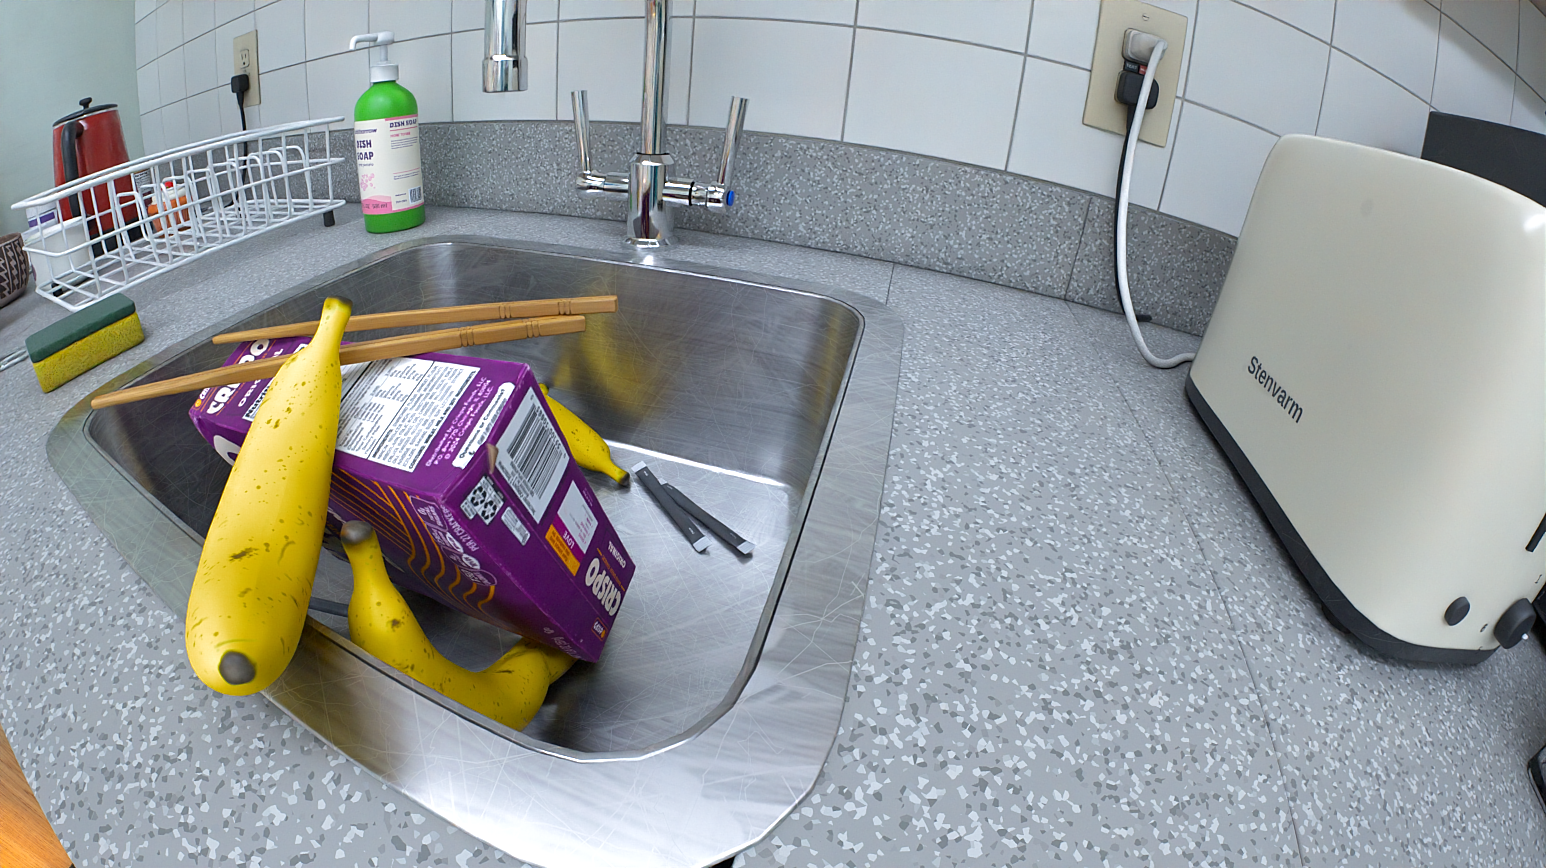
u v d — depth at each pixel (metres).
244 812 0.090
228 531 0.126
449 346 0.221
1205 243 0.421
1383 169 0.145
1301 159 0.209
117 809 0.073
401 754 0.116
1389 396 0.142
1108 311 0.483
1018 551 0.203
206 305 0.353
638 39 0.497
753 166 0.521
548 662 0.295
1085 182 0.446
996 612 0.177
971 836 0.112
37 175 0.555
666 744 0.130
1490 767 0.074
